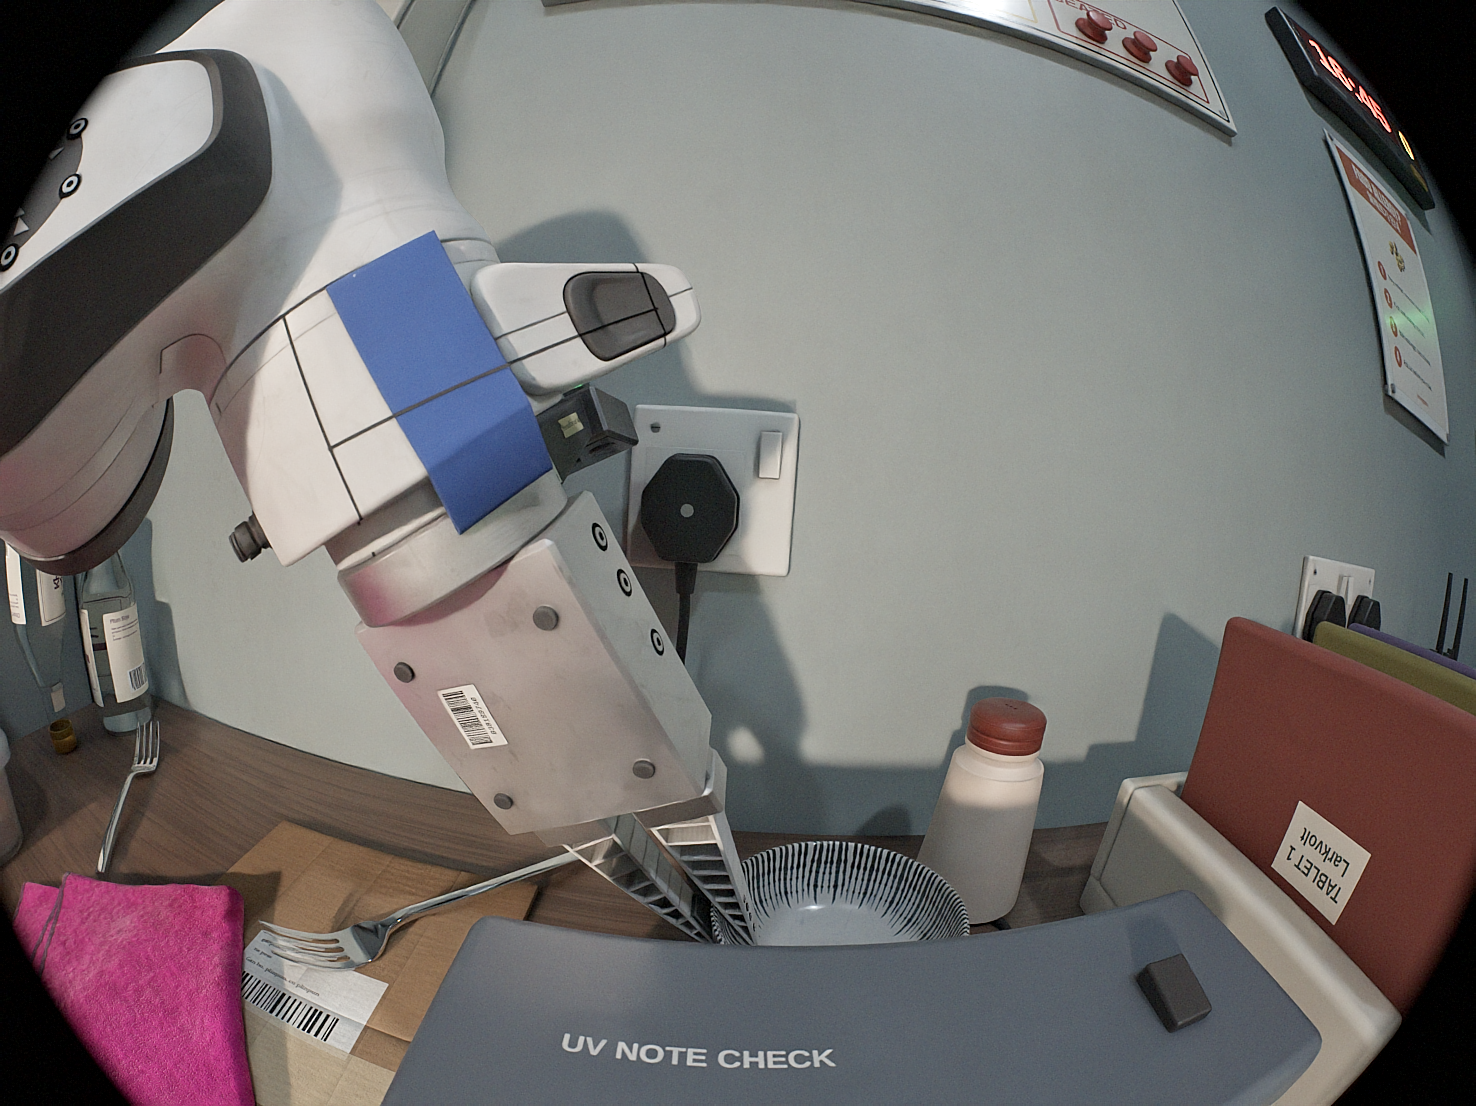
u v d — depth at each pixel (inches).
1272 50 8.19
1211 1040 2.49
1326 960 3.08
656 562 12.49
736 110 11.09
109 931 4.02
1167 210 10.88
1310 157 9.46
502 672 5.74
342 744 13.91
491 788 6.52
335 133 3.12
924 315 11.81
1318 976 2.96
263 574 13.22
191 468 12.80
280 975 5.93
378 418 3.90
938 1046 3.40
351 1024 5.64
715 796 6.89
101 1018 2.14
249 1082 3.33
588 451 10.07
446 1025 3.21
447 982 3.72
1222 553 12.34
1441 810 2.23
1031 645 12.87
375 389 3.84
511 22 10.51
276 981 5.76
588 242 11.75
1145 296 11.40
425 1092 2.48
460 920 8.91
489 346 4.33
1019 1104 2.61
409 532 4.65
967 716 13.18
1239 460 11.91
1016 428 12.12
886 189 11.34
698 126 11.19
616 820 7.49
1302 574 12.23
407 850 10.85
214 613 13.50
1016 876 9.84
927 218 11.42
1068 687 13.01
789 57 10.74
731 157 11.33
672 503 11.35
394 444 4.01
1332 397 11.30
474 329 4.23
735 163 11.35
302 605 13.30
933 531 12.54
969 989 4.02
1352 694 4.64
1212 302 11.25
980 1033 3.47
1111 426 12.00
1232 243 10.83
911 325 11.86
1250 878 5.47
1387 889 2.77
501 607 5.41
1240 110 9.62
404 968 7.29
